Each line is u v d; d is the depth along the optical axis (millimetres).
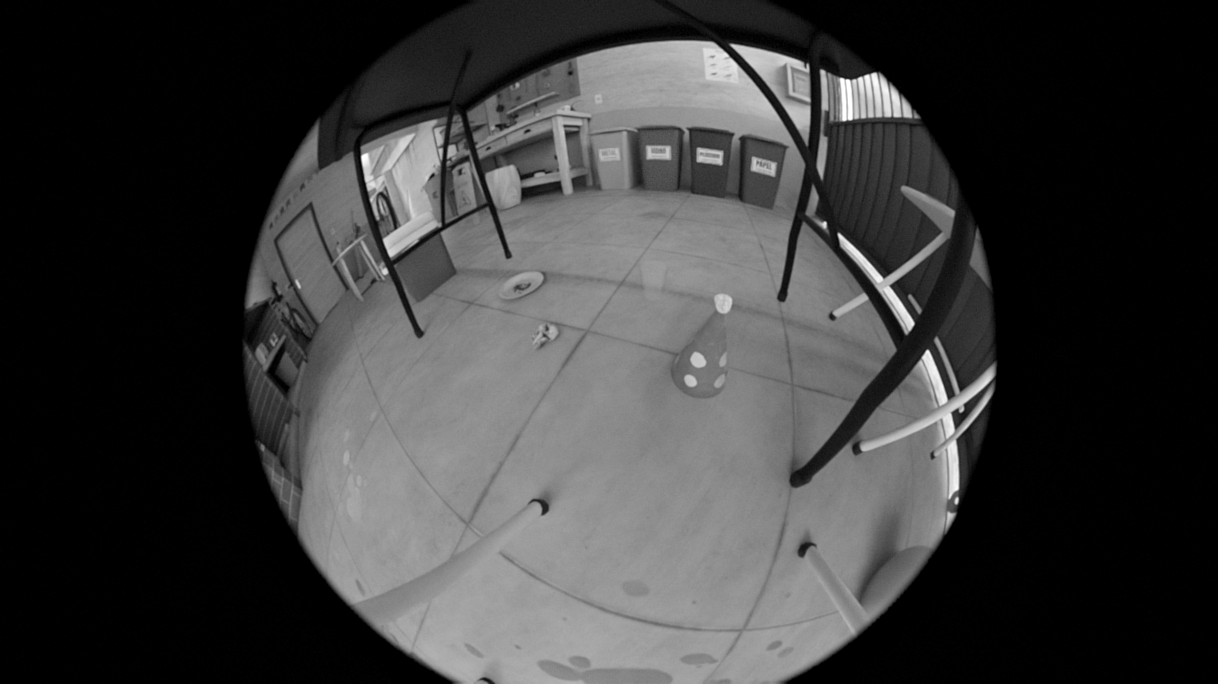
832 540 136
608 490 270
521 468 293
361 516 144
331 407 334
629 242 803
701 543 203
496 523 228
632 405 360
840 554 109
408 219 3826
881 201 421
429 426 336
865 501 150
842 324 441
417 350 497
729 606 121
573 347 456
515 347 470
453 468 282
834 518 162
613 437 325
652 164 1450
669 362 413
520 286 645
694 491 257
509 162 2171
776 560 154
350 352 552
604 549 210
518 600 141
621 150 1416
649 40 138
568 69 1008
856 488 177
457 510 231
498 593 143
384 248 319
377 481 224
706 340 306
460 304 630
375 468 244
